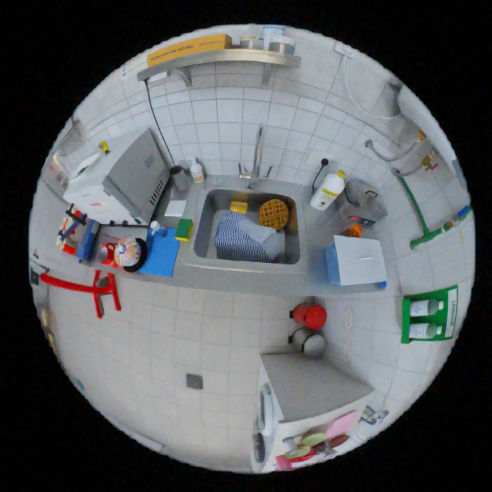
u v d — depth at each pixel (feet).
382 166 1.540
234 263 1.766
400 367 0.928
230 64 0.653
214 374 3.409
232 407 2.957
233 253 2.382
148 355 3.305
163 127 1.306
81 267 3.552
